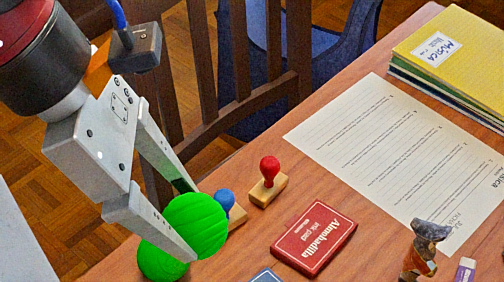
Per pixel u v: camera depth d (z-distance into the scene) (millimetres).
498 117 1056
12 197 1913
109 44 536
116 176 563
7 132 2099
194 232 664
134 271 890
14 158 2028
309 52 1414
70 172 554
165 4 1105
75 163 546
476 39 1173
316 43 1903
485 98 1073
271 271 878
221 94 2011
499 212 966
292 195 981
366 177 1006
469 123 1086
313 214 940
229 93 1985
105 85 543
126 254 907
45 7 495
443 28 1190
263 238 931
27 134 2095
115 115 593
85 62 530
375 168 1018
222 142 2092
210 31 2446
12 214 1873
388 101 1114
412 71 1124
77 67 522
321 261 890
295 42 1384
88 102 559
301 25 1355
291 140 1051
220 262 903
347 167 1018
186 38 2417
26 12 479
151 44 518
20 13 476
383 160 1029
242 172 1007
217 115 1334
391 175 1009
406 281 852
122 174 572
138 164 2026
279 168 938
